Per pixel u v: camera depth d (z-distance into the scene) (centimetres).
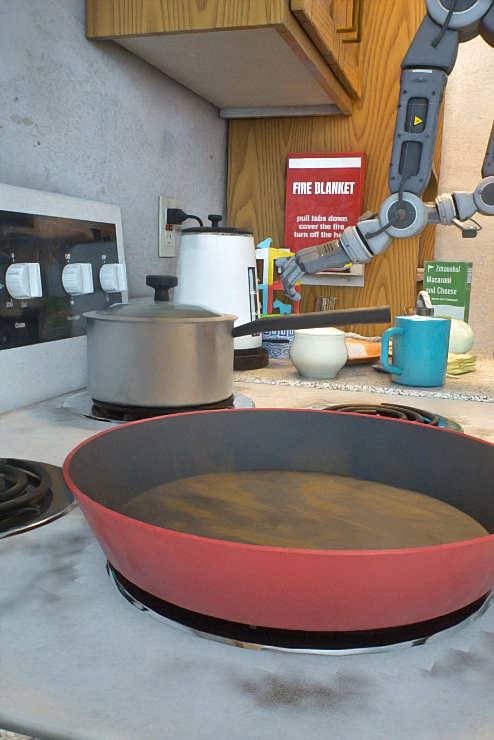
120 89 114.9
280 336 124.0
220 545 29.1
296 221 157.0
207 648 32.0
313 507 46.1
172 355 76.1
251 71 126.4
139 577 33.9
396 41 149.4
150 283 81.8
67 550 42.1
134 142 121.0
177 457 51.5
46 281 85.4
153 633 33.1
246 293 110.1
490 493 44.4
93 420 75.7
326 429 54.9
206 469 52.6
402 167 108.2
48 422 74.2
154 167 129.2
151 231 130.0
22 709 27.3
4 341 77.4
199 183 151.0
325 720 27.2
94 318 77.6
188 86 138.7
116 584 37.6
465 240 227.8
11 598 36.1
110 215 101.3
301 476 52.7
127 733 26.1
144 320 75.2
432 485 49.3
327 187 153.8
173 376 76.5
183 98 139.5
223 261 107.9
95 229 96.9
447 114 224.1
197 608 32.3
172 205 136.9
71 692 28.5
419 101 105.8
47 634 32.8
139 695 28.4
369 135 153.8
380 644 32.2
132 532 31.6
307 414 55.5
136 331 75.6
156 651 31.6
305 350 102.6
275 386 99.3
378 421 53.8
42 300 84.5
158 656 31.2
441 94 106.1
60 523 46.4
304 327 81.3
